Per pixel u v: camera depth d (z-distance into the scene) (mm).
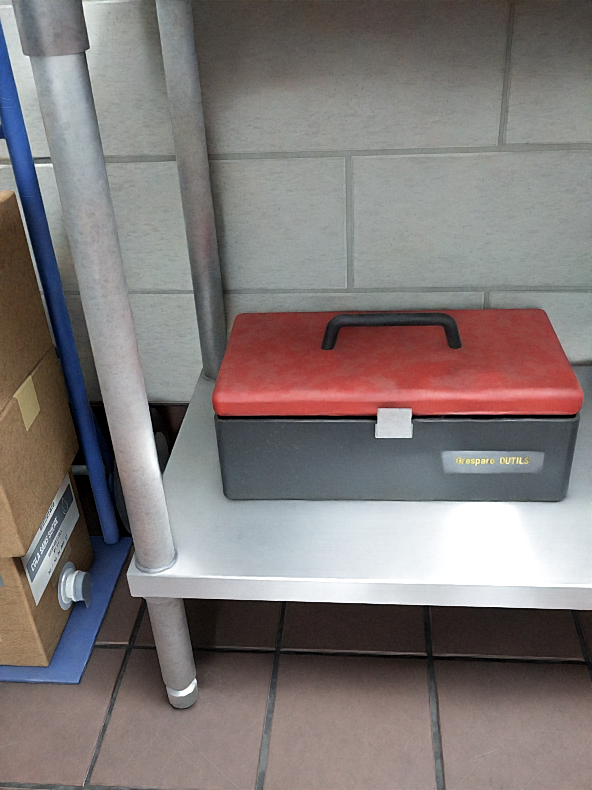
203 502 921
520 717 927
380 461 873
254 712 951
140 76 1009
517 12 932
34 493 930
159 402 1284
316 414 847
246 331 963
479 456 859
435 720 934
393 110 1003
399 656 1016
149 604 862
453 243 1093
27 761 911
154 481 774
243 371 879
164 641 887
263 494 910
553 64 959
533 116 993
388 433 842
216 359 1141
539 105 986
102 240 634
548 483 873
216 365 1146
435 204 1066
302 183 1064
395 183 1055
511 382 831
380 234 1095
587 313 1132
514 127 1002
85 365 1254
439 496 894
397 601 814
